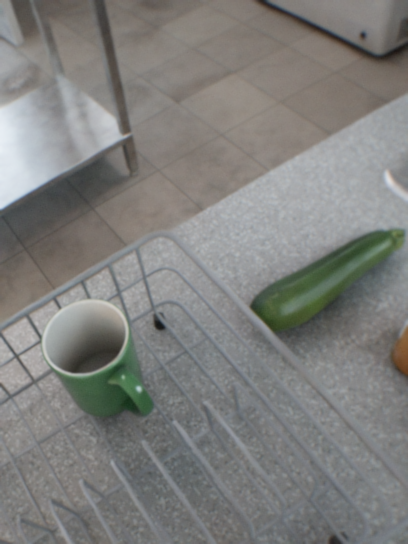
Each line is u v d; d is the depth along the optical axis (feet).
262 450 1.583
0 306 6.021
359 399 1.579
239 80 6.922
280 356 1.711
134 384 1.399
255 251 1.930
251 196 2.058
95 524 1.604
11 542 1.486
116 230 6.134
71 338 1.638
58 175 5.880
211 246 1.989
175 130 6.724
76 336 1.647
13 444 1.801
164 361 1.734
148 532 1.553
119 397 1.563
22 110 6.662
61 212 6.499
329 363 1.658
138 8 8.474
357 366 1.629
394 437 1.499
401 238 1.696
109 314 1.540
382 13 5.870
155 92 7.212
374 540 1.035
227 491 1.240
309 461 1.532
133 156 6.209
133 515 1.588
